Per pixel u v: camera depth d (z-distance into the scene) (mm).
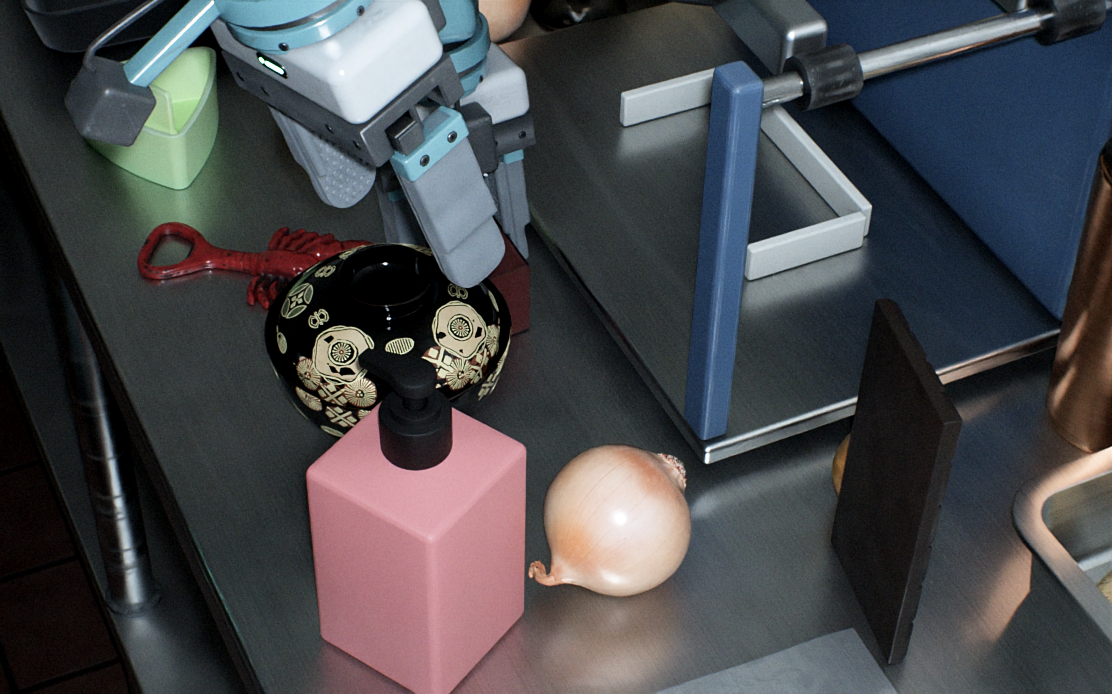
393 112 795
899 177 1318
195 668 1879
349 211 1322
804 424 1161
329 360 1085
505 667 1058
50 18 1401
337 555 1008
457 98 815
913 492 994
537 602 1090
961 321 1219
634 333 1205
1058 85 1143
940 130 1271
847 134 1349
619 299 1227
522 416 1190
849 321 1217
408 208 1187
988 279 1247
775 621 1083
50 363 2167
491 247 862
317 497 988
